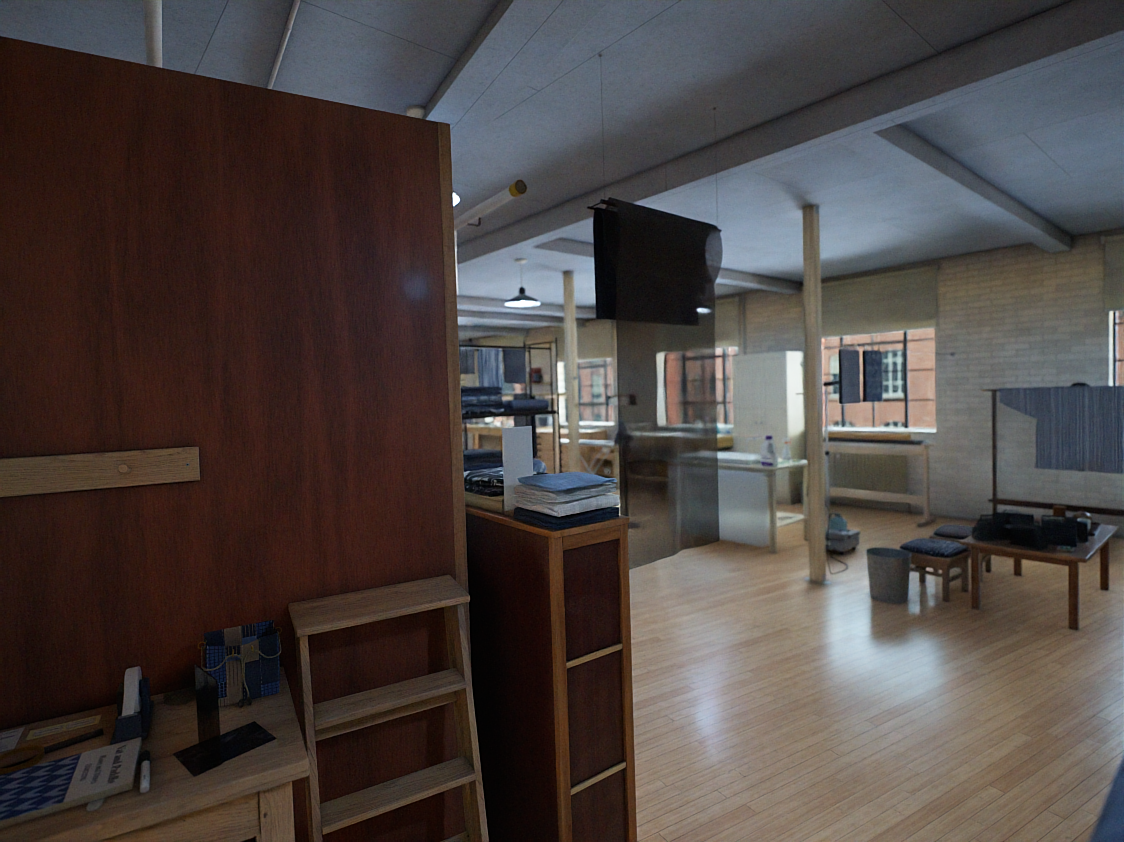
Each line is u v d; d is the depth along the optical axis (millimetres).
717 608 4192
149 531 1504
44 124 1394
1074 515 4297
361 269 1743
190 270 1538
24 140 1377
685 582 4782
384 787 1615
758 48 2434
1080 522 3937
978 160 3755
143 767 1176
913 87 2593
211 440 1566
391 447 1793
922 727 2663
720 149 3325
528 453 1912
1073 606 3634
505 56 2323
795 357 7810
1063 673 3107
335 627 1555
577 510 1690
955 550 4218
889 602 4193
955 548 4244
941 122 3186
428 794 1610
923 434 6903
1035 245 6052
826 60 2541
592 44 2367
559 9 2050
